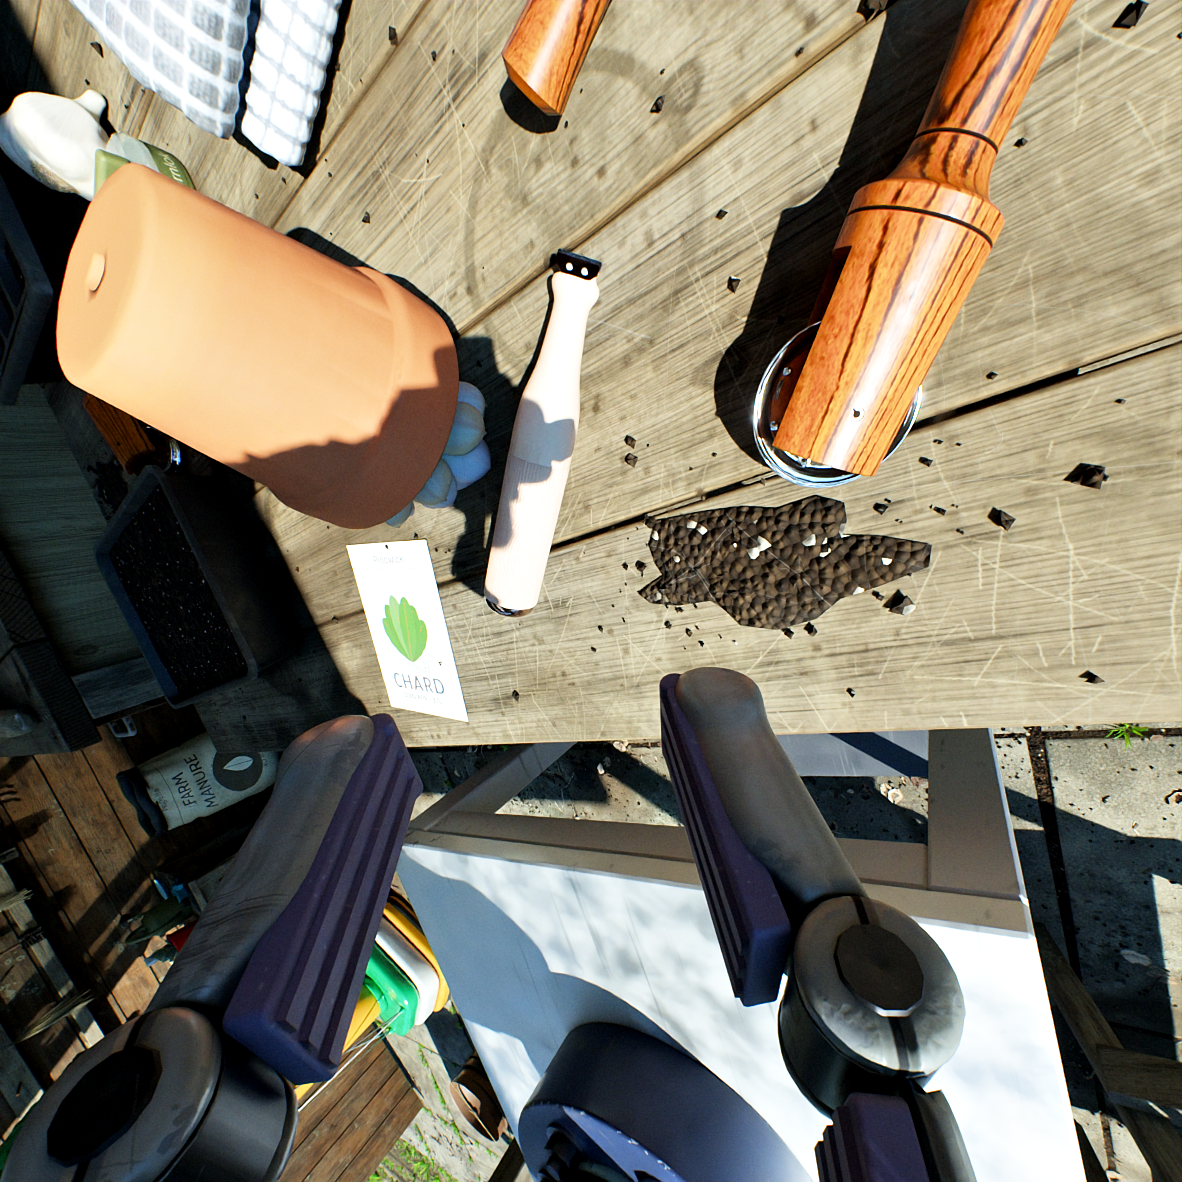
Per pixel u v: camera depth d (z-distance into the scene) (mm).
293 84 224
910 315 131
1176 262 130
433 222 239
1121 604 155
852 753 777
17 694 683
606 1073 262
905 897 184
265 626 400
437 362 200
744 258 178
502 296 234
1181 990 873
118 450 409
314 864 51
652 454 218
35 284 368
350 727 65
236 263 151
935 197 120
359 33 228
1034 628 169
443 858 332
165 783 2235
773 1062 232
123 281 140
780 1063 230
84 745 626
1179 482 141
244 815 2742
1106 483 149
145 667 682
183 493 374
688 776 58
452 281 244
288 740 514
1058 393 148
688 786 58
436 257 244
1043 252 141
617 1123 239
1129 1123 672
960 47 118
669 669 248
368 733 65
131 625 501
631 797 1408
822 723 217
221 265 149
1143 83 124
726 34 162
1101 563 155
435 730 371
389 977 2137
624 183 191
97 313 148
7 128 313
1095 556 155
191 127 305
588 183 198
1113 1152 1020
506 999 348
